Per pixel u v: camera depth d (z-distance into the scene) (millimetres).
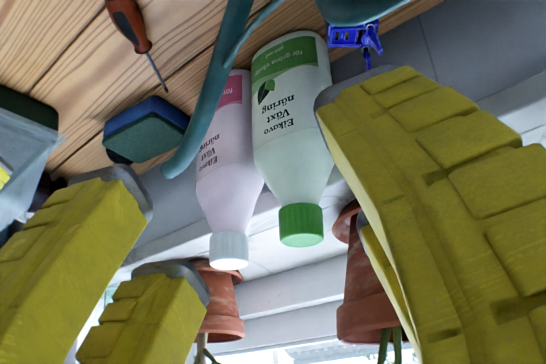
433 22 472
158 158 639
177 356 103
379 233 64
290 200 374
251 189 430
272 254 626
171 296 107
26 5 380
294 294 678
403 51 488
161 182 735
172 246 590
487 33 424
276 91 412
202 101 309
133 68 471
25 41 420
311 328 675
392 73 84
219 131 450
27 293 71
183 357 105
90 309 82
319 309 677
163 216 700
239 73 474
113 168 100
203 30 429
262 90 425
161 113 509
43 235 86
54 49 434
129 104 526
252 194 432
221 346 786
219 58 303
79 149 607
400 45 494
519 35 400
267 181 398
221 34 303
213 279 627
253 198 434
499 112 351
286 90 406
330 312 662
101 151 614
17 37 413
